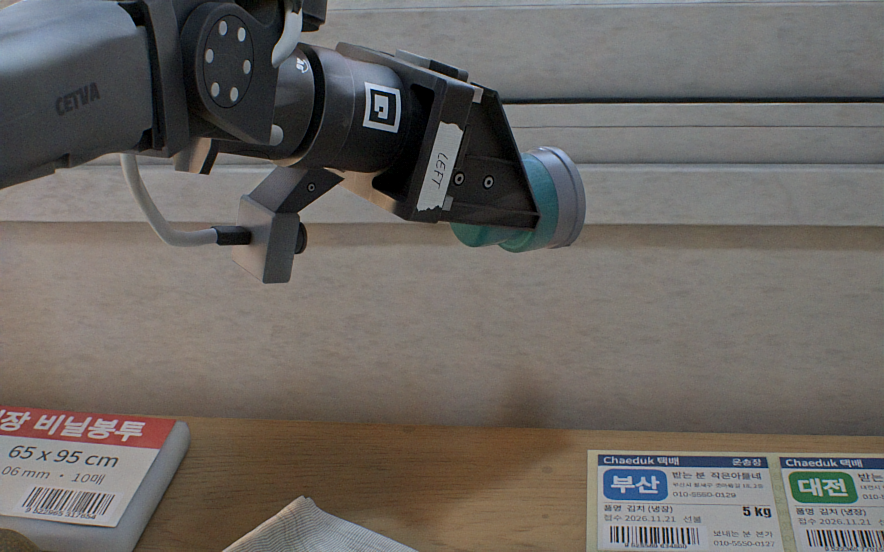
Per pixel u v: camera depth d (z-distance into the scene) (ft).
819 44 2.445
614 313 2.782
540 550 2.516
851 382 2.789
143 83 1.377
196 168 1.712
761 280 2.684
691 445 2.793
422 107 1.891
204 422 3.004
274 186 1.878
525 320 2.826
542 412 2.958
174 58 1.419
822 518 2.528
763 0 2.420
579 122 2.551
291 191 1.846
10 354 3.107
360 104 1.815
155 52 1.388
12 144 1.202
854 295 2.670
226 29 1.481
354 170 1.914
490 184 2.024
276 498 2.724
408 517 2.638
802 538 2.479
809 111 2.465
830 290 2.672
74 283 2.957
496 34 2.534
